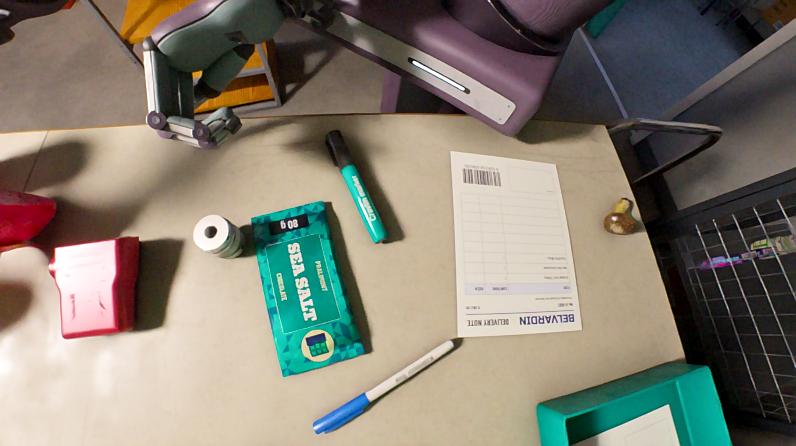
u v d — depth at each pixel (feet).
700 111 4.146
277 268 0.837
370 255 0.933
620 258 1.072
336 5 0.956
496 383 0.843
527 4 0.781
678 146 4.576
